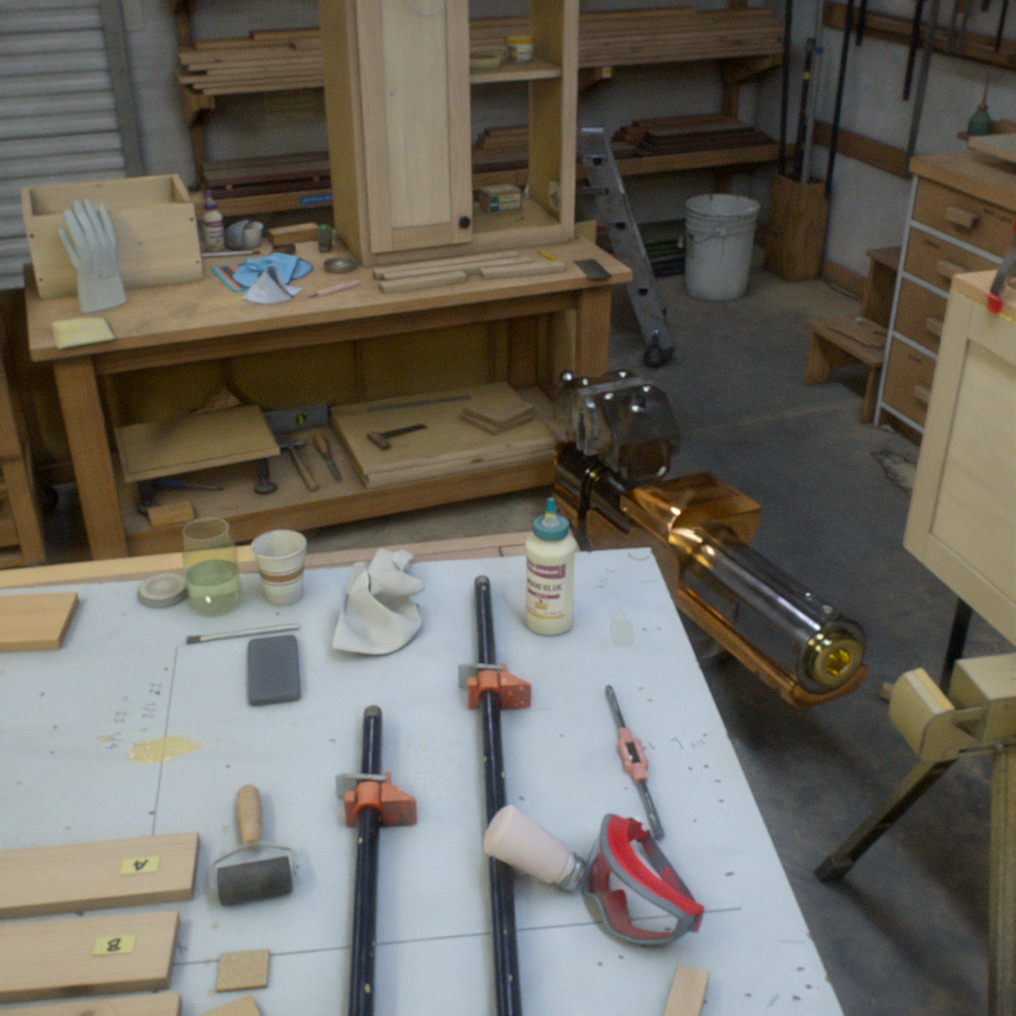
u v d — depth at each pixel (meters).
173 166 4.749
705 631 2.596
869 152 4.811
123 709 1.583
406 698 1.601
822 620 2.309
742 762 2.577
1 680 1.637
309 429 3.625
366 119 3.009
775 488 3.629
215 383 3.635
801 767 2.563
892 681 2.817
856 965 2.121
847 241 5.082
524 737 1.533
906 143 4.623
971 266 3.433
